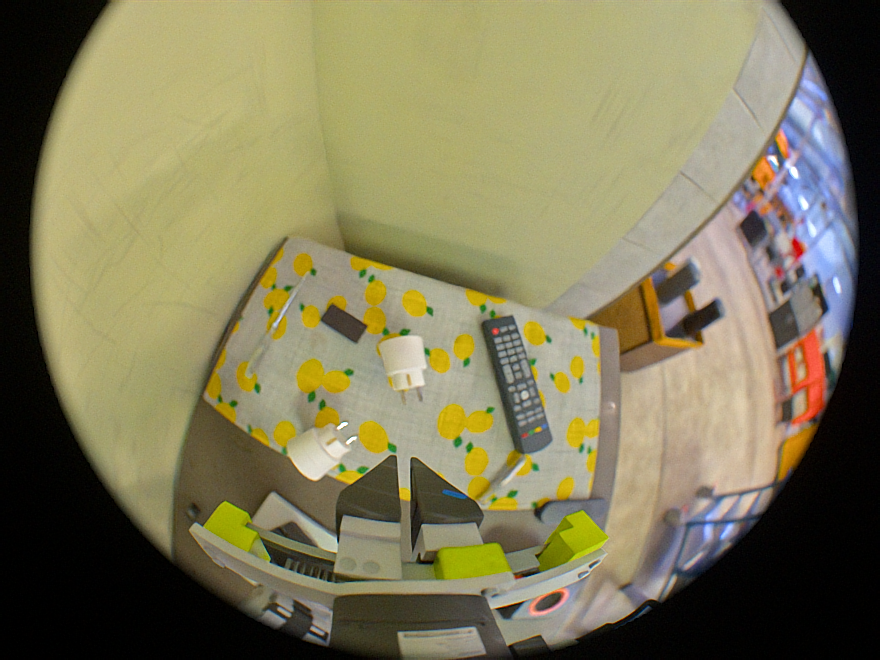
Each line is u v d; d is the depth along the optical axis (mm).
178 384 166
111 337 69
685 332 698
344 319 316
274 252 364
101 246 64
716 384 988
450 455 236
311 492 169
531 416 259
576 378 320
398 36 270
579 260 547
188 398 180
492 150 393
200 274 221
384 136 414
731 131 190
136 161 93
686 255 1946
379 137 418
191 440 142
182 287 189
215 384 211
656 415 883
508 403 270
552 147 359
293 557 83
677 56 167
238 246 293
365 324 319
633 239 450
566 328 371
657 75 206
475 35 253
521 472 226
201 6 74
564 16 199
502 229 532
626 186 365
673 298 727
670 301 745
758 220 2747
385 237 651
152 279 139
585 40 215
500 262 623
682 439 748
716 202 298
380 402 265
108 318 69
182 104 126
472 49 271
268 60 218
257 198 312
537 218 483
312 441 168
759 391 844
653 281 870
